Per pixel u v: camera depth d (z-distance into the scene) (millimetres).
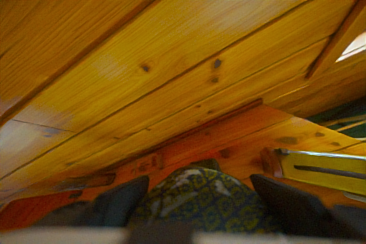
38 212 437
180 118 368
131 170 508
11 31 118
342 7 200
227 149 357
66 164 417
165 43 169
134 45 160
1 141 239
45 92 180
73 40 137
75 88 188
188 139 475
